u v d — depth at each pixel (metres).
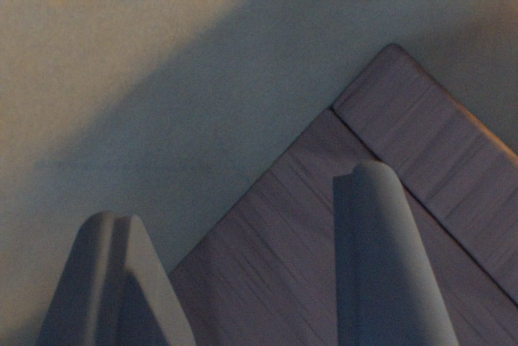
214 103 0.194
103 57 0.174
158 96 0.186
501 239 0.190
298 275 0.205
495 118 0.247
